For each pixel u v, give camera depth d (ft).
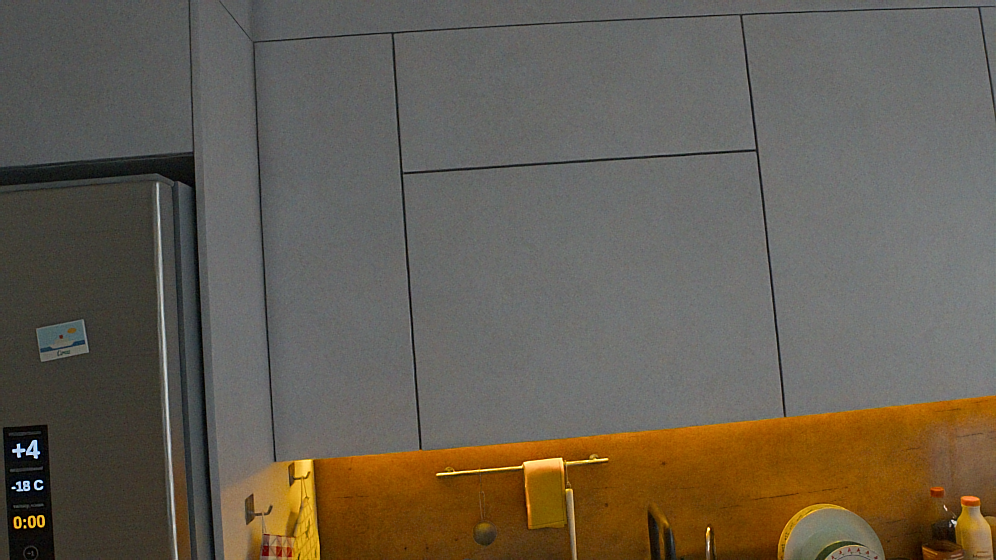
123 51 3.496
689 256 4.469
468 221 4.422
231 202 3.848
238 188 3.984
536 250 4.427
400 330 4.350
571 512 5.059
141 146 3.464
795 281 4.488
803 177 4.544
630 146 4.507
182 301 3.276
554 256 4.430
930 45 4.660
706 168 4.518
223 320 3.592
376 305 4.355
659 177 4.499
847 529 4.944
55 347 3.001
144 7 3.518
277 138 4.407
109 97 3.476
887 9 4.686
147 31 3.510
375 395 4.313
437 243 4.402
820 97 4.592
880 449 5.410
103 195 3.074
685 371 4.412
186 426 3.233
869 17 4.654
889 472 5.400
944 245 4.555
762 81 4.582
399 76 4.473
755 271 4.482
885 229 4.544
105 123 3.465
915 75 4.637
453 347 4.358
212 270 3.491
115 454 2.991
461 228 4.416
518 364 4.368
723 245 4.485
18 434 2.974
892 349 4.484
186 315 3.302
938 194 4.580
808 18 4.632
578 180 4.474
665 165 4.507
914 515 5.383
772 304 4.472
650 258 4.457
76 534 2.957
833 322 4.480
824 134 4.574
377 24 4.499
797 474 5.366
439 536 5.209
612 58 4.546
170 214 3.204
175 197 3.312
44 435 2.979
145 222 3.074
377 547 5.182
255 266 4.195
